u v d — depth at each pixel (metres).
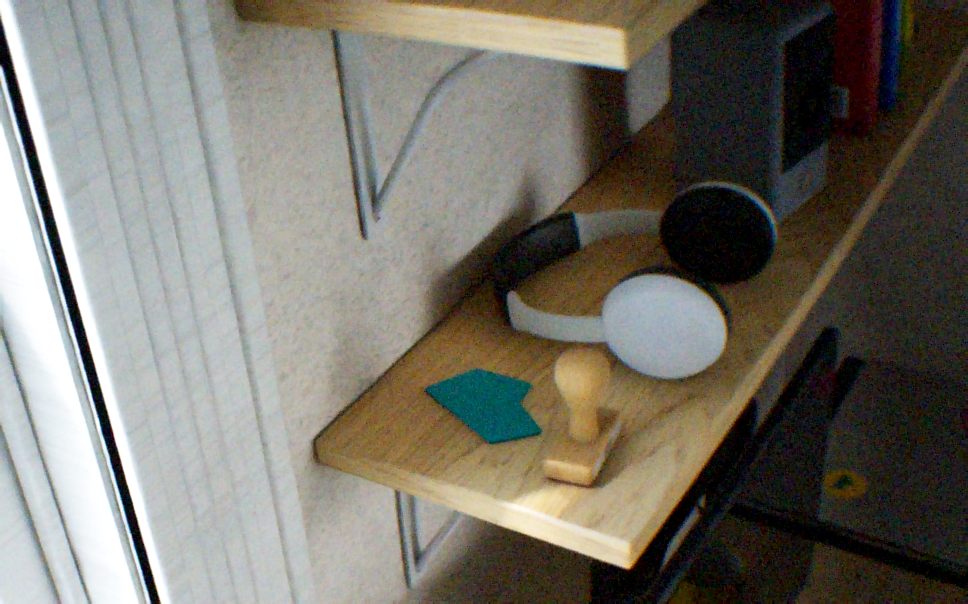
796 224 0.976
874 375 1.517
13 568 0.780
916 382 1.492
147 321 0.690
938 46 1.197
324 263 0.826
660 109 1.167
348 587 0.961
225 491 0.779
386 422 0.869
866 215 0.989
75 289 0.648
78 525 0.770
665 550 1.212
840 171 1.029
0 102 0.596
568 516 0.768
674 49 0.956
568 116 1.027
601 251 0.989
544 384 0.871
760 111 0.926
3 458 0.749
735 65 0.921
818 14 0.906
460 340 0.927
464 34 0.616
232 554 0.803
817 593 1.464
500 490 0.797
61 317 0.666
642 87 1.124
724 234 0.897
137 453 0.705
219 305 0.733
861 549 1.328
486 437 0.835
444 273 0.942
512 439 0.831
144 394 0.706
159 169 0.666
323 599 0.939
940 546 1.281
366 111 0.805
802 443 1.127
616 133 1.105
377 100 0.821
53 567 0.793
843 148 1.059
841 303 1.605
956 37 1.209
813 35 0.905
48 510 0.765
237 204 0.711
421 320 0.936
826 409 1.169
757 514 1.066
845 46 1.032
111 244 0.655
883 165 1.027
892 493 1.355
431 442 0.844
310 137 0.780
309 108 0.771
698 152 0.990
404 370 0.911
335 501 0.914
